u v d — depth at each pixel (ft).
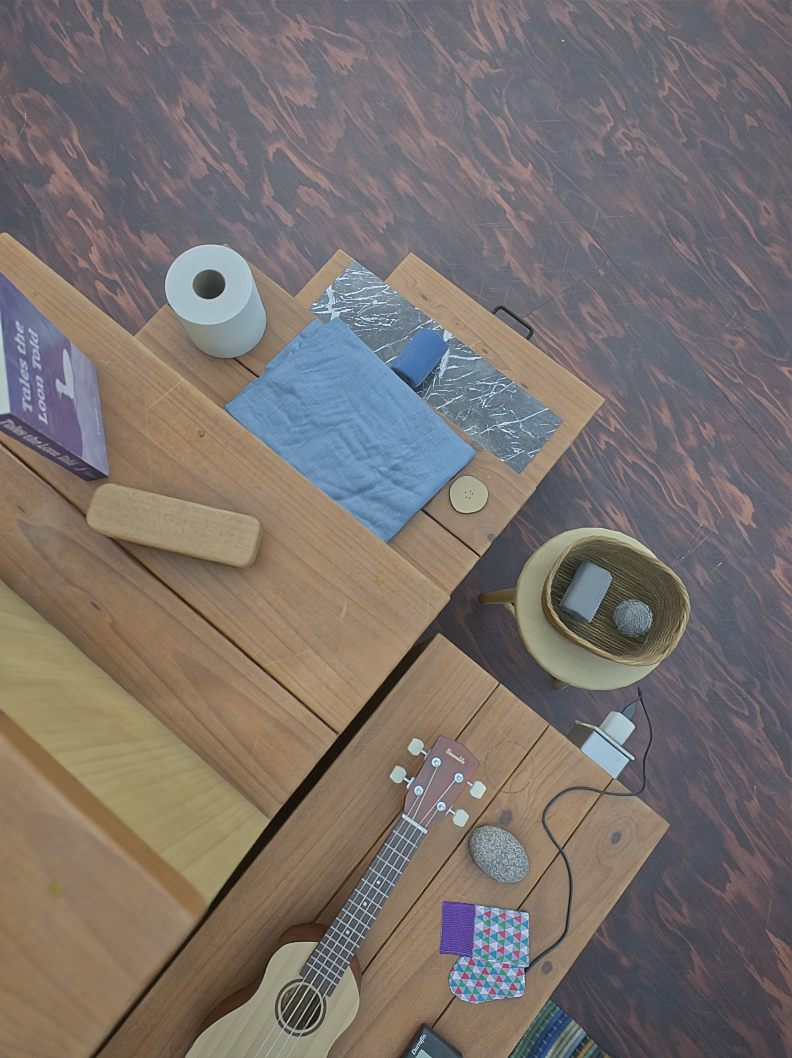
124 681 2.006
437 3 6.819
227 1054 2.685
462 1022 2.889
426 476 3.022
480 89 6.650
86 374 2.084
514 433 4.085
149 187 6.430
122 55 6.680
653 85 6.673
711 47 6.754
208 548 1.943
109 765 1.481
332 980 2.720
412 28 6.765
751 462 6.002
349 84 6.647
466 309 5.235
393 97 6.626
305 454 3.064
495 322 5.218
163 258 6.302
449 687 3.133
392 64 6.691
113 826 1.103
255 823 1.827
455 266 6.315
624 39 6.763
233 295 2.883
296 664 2.019
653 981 5.257
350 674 2.015
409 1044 2.857
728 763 5.547
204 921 2.966
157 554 2.074
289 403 3.093
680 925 5.329
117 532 1.949
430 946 2.939
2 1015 1.016
